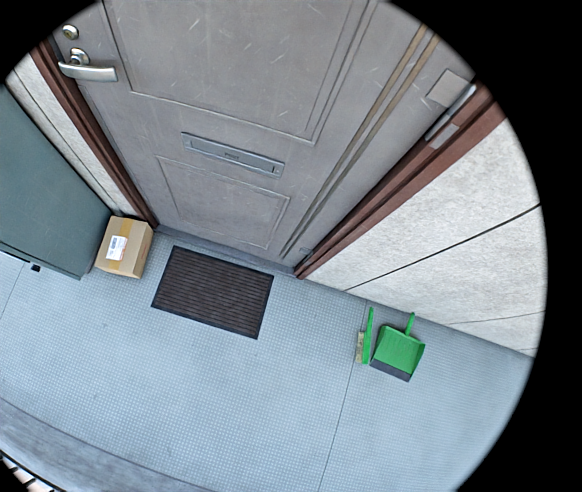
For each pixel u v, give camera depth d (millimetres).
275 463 1172
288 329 1322
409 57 315
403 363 1308
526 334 1048
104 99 596
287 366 1281
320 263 1074
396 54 321
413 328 1358
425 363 1317
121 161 868
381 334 1318
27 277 1306
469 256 679
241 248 1334
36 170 791
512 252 581
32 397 1170
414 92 364
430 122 400
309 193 717
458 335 1362
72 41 440
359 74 372
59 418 1158
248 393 1242
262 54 391
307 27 329
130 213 1294
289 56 381
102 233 1345
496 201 462
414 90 361
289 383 1262
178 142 684
